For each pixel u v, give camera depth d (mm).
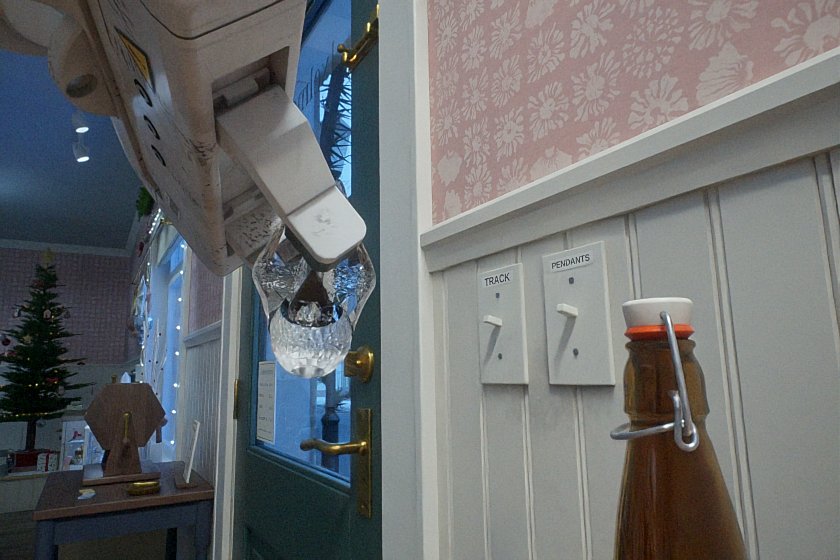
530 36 552
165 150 184
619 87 451
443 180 674
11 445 6067
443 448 629
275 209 161
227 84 151
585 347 452
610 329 435
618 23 456
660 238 405
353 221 164
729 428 353
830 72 301
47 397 5572
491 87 602
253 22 124
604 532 430
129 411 1802
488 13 617
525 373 514
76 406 5139
